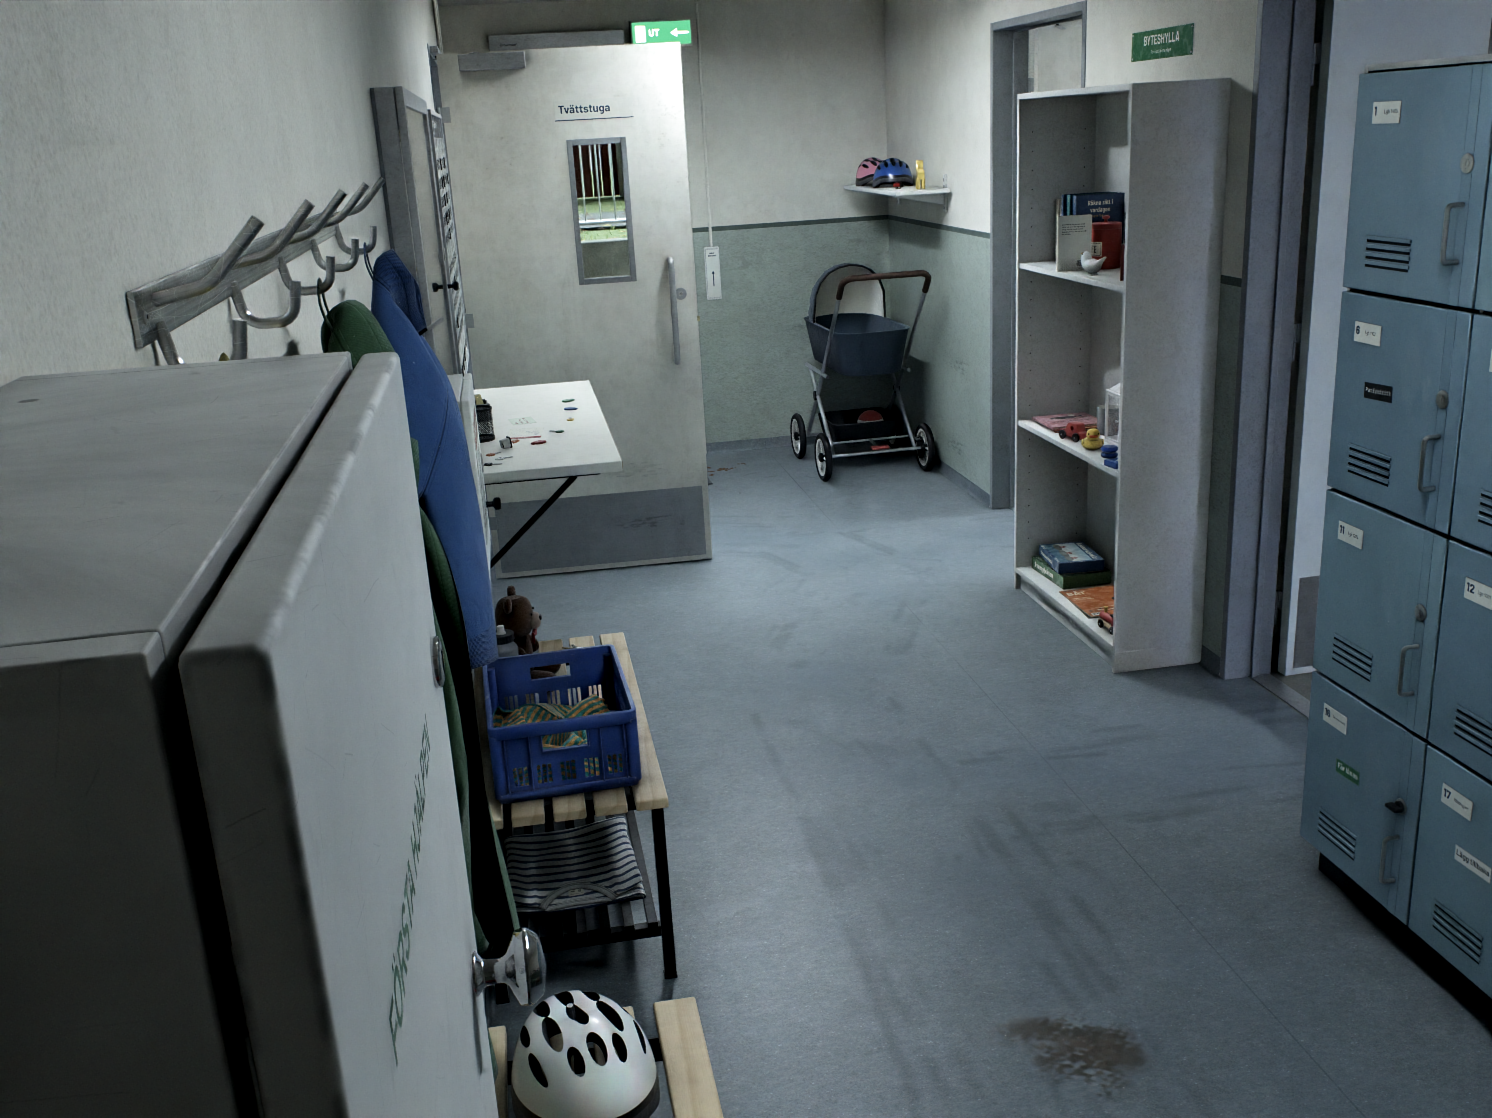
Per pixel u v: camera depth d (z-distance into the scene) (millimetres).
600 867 3097
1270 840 3372
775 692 4421
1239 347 4022
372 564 402
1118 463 4223
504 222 5296
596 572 5744
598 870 3087
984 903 3172
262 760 243
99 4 729
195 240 896
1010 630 4836
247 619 252
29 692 232
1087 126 4777
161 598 262
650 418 5601
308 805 260
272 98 1280
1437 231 2506
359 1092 284
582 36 6892
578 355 5485
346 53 2022
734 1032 2770
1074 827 3485
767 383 7682
